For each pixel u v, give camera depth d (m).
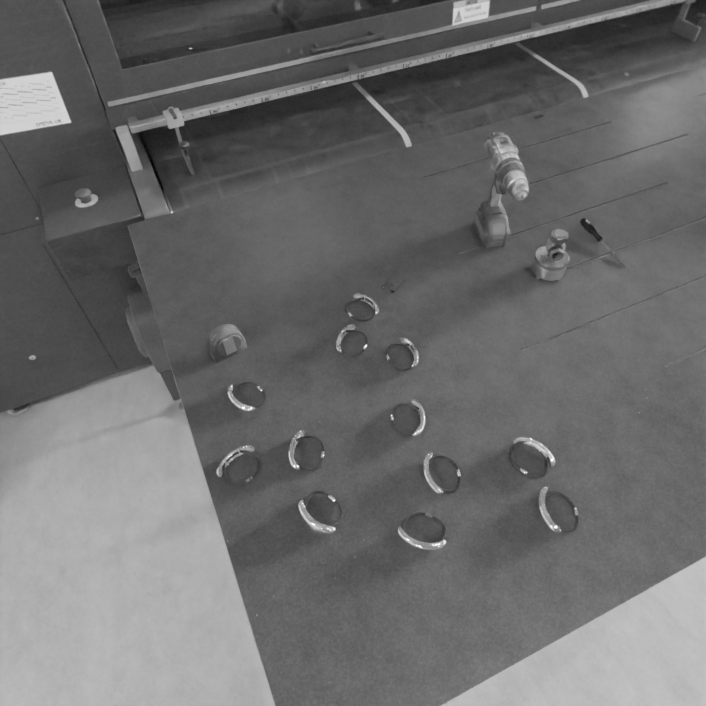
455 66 1.937
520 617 0.816
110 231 1.456
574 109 1.731
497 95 1.800
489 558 0.871
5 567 1.795
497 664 0.779
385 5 2.302
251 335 1.177
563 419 1.027
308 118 1.739
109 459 2.033
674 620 1.644
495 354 1.127
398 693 0.760
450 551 0.880
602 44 2.016
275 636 0.809
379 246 1.347
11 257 1.666
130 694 1.561
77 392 2.227
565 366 1.103
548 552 0.875
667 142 1.600
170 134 1.701
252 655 1.615
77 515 1.900
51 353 1.984
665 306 1.198
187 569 1.775
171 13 2.310
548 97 1.796
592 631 1.631
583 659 1.586
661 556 0.866
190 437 2.082
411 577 0.856
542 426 1.019
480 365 1.111
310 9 2.297
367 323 1.190
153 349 1.802
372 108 1.768
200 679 1.580
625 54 1.960
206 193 1.519
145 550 1.817
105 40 1.378
